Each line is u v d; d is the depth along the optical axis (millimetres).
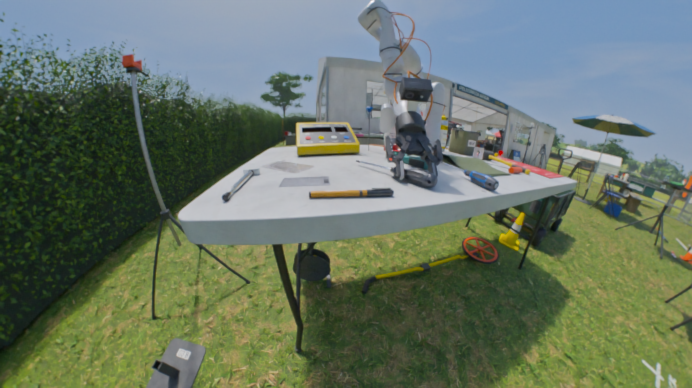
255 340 529
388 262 1033
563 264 661
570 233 953
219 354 431
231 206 221
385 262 1024
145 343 339
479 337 467
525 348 342
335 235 223
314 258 787
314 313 697
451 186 313
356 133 2452
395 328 602
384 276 892
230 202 234
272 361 457
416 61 495
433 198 255
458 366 389
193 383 292
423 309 683
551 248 852
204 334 490
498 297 634
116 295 460
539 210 893
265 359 460
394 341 549
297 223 206
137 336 346
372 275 936
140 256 797
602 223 928
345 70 2623
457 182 340
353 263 1037
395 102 391
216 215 195
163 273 734
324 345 546
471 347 444
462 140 810
